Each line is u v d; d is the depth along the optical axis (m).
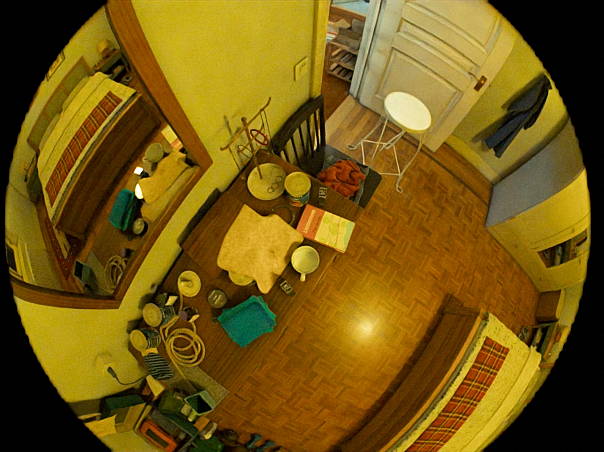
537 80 0.590
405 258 1.760
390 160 1.967
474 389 0.948
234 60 0.531
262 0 0.410
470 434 0.807
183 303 0.837
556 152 0.795
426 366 1.353
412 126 1.163
